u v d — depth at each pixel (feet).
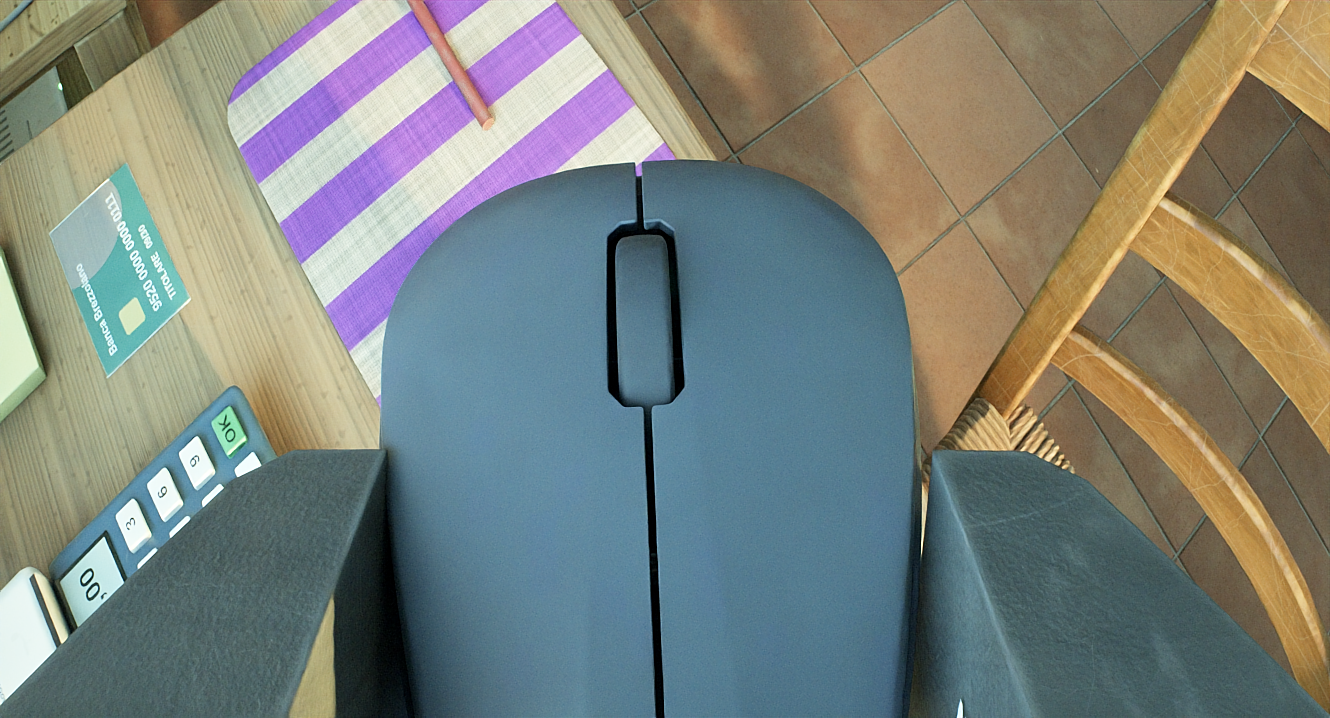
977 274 4.683
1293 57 1.694
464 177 1.668
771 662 0.273
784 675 0.273
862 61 5.060
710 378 0.312
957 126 4.983
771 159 4.781
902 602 0.292
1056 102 5.129
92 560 1.277
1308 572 4.322
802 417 0.310
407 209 1.636
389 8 1.779
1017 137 5.008
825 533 0.292
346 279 1.580
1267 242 5.004
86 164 1.610
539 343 0.324
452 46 1.761
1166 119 1.919
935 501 0.313
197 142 1.647
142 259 1.555
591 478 0.294
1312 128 5.373
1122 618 0.249
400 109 1.703
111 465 1.430
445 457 0.309
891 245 4.684
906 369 0.333
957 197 4.826
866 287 0.351
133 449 1.444
